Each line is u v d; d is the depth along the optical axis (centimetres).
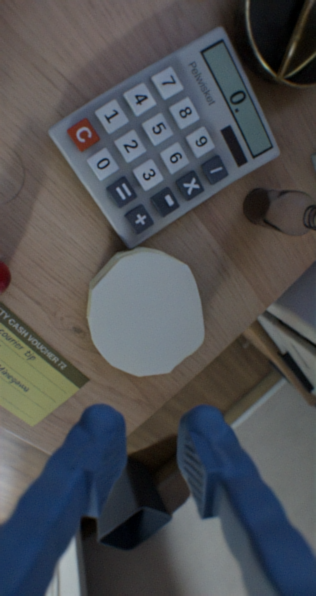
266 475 114.8
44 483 10.0
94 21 22.0
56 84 23.2
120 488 127.5
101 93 24.4
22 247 27.2
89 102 23.2
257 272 35.0
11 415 33.0
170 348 32.7
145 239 28.9
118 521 115.1
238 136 26.6
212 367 135.1
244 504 9.1
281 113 29.0
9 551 7.3
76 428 13.3
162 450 146.0
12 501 133.8
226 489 10.1
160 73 23.0
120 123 23.9
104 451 11.7
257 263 34.6
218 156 26.8
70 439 12.7
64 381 33.1
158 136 25.0
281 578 6.7
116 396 35.8
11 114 23.1
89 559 137.4
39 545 7.7
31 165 25.0
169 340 32.4
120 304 29.5
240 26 23.2
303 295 40.2
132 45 23.5
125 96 23.2
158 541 123.3
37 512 8.8
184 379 37.6
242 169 28.0
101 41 22.7
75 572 113.2
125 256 28.1
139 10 22.5
